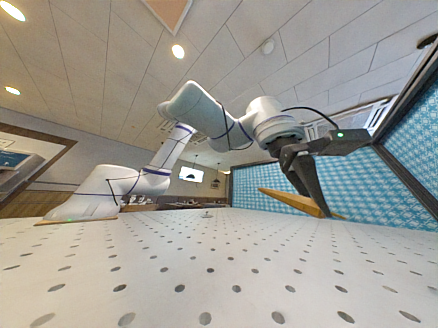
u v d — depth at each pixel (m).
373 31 0.805
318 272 0.171
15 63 1.126
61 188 1.922
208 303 0.113
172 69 1.112
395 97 1.261
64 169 2.008
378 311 0.113
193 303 0.112
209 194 4.391
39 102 1.623
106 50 0.987
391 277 0.167
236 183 1.335
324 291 0.135
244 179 1.286
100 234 0.279
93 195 0.425
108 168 0.485
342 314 0.110
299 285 0.143
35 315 0.095
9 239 0.229
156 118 1.845
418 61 0.959
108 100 1.528
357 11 0.724
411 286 0.150
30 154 1.527
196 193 3.952
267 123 0.219
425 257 0.239
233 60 1.015
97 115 1.841
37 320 0.092
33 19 0.826
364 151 0.748
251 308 0.110
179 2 0.712
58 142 2.054
